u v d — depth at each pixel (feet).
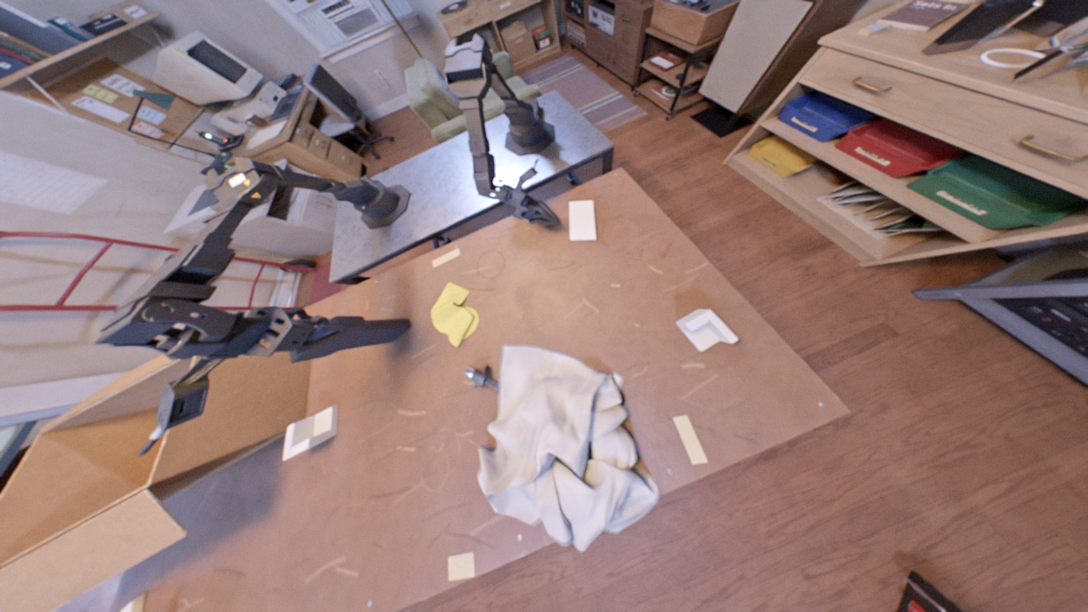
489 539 1.185
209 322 0.902
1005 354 2.746
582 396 1.257
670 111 5.632
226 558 1.392
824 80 2.845
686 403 1.274
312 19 6.920
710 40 4.315
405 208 2.679
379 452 1.488
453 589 2.805
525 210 1.663
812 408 1.159
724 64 4.274
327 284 5.720
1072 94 1.733
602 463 1.125
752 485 2.685
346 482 1.447
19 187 3.363
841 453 2.655
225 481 1.610
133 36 5.450
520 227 2.126
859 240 3.405
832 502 2.505
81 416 1.445
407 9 7.366
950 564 2.186
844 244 3.603
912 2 2.544
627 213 1.948
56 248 3.392
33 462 1.345
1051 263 2.725
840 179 3.907
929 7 2.449
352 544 1.295
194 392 0.876
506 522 1.202
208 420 1.338
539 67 8.856
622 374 1.404
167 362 1.451
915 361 2.881
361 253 2.512
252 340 1.030
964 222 2.505
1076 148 1.763
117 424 1.609
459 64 1.502
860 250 3.447
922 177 2.642
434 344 1.760
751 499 2.637
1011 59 1.986
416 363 1.719
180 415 0.853
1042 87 1.809
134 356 3.527
